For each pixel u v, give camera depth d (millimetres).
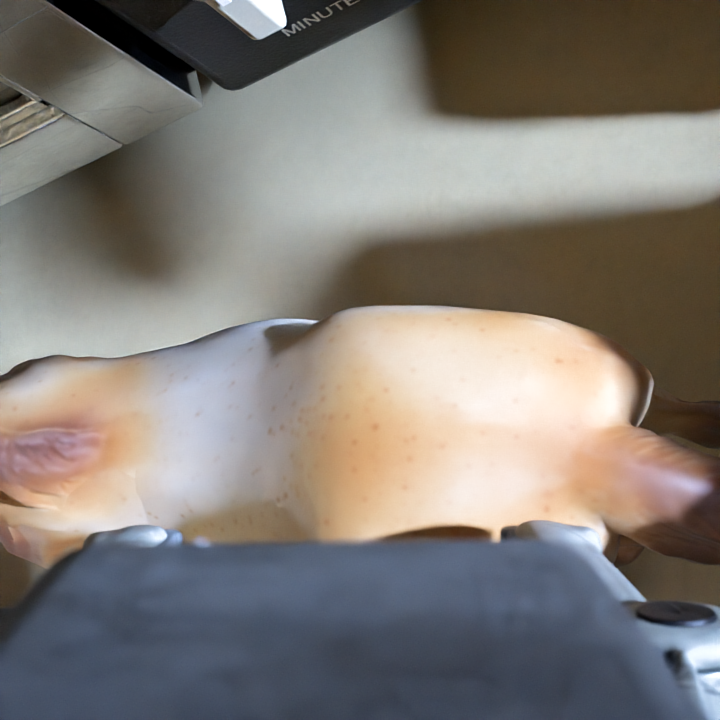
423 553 74
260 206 375
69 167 361
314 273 363
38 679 53
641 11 337
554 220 335
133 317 387
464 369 206
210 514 225
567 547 75
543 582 67
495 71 351
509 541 76
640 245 324
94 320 393
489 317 214
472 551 74
